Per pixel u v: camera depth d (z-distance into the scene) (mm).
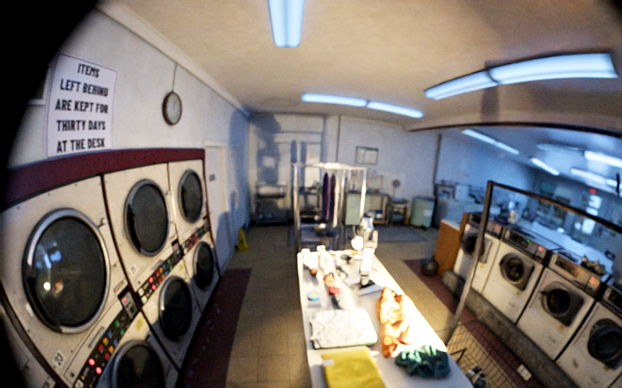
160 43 641
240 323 2147
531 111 1867
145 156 982
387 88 2563
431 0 645
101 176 593
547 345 1555
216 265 2711
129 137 774
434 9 729
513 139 3742
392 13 861
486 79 1398
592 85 670
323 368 824
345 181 5380
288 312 2448
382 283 1667
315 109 4189
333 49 1486
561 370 1313
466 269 2934
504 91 1670
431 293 3064
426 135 5592
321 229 3350
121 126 660
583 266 1286
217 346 1776
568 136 2040
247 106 3487
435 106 3056
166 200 1349
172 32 631
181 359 1400
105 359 528
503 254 2273
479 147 6182
